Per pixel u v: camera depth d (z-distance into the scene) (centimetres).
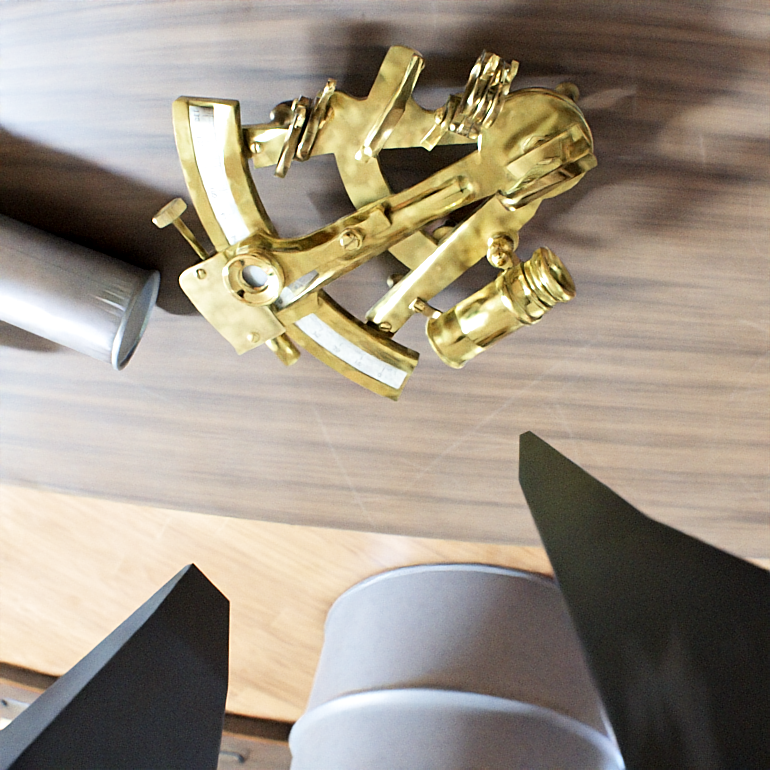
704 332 24.2
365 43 20.5
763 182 20.9
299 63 21.2
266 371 28.1
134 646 10.2
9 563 177.6
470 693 123.8
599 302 24.2
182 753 10.2
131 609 178.4
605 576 6.4
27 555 173.5
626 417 26.7
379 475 30.2
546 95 17.7
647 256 23.0
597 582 6.4
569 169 16.7
